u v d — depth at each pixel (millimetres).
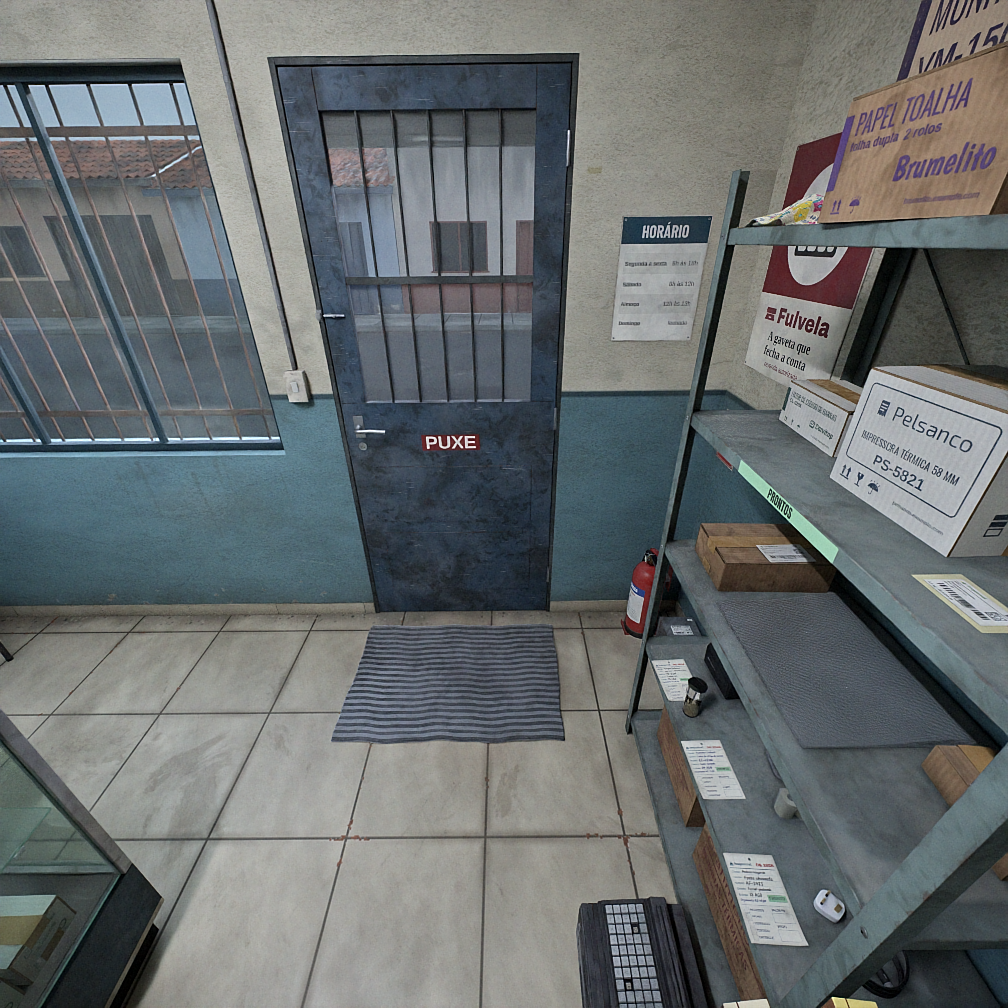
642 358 1728
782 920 902
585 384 1776
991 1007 798
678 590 2289
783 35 1290
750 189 1467
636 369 1748
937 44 709
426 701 1899
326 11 1264
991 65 437
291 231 1522
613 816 1519
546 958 1220
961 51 673
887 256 993
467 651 2127
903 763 773
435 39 1292
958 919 596
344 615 2348
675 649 1500
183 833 1487
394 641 2184
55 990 967
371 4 1257
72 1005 1002
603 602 2320
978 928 588
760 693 895
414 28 1281
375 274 1594
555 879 1371
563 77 1335
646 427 1864
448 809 1542
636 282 1596
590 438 1887
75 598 2306
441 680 1989
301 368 1744
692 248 1545
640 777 1628
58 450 1966
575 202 1484
